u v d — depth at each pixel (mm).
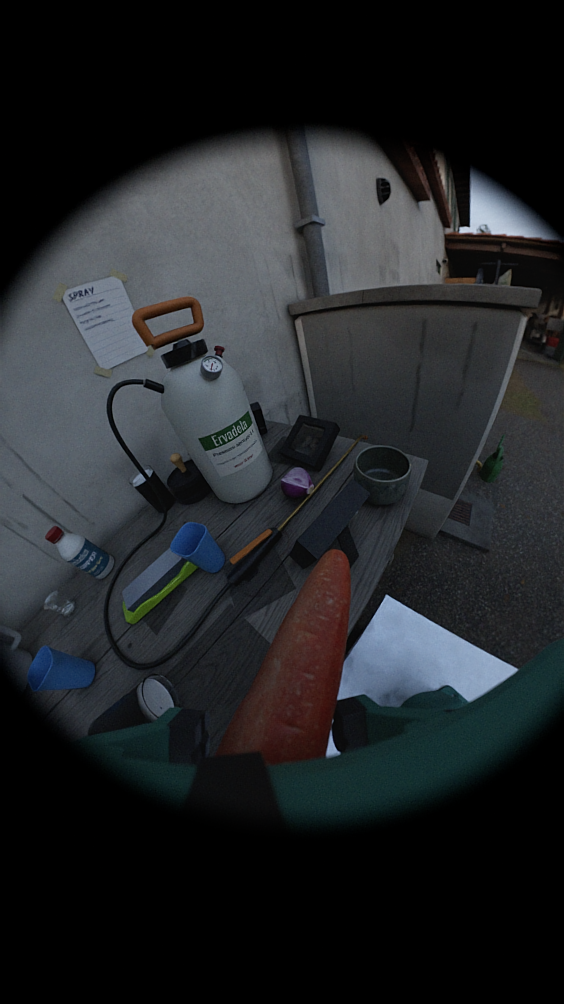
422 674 292
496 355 436
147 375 465
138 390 460
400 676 301
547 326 3840
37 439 296
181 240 361
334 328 709
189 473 525
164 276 382
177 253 373
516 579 822
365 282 1125
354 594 295
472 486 1352
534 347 4808
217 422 342
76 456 380
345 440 601
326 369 865
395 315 550
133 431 486
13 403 237
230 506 488
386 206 973
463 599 854
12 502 272
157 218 290
